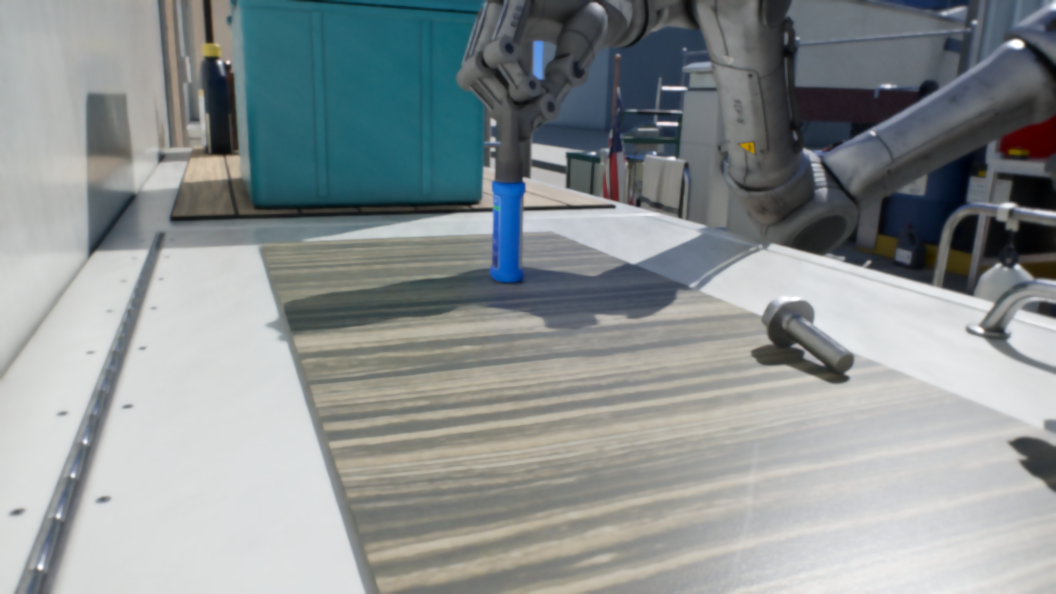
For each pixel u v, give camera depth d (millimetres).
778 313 367
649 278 521
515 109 511
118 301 437
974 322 446
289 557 199
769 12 571
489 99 528
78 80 577
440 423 277
